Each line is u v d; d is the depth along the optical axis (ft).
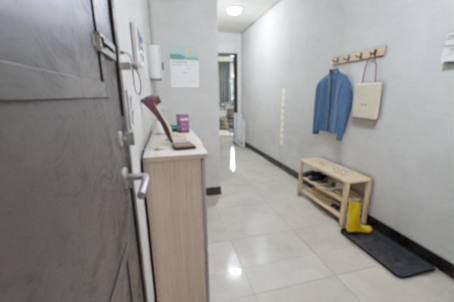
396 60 6.167
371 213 7.286
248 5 12.501
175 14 7.867
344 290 4.932
